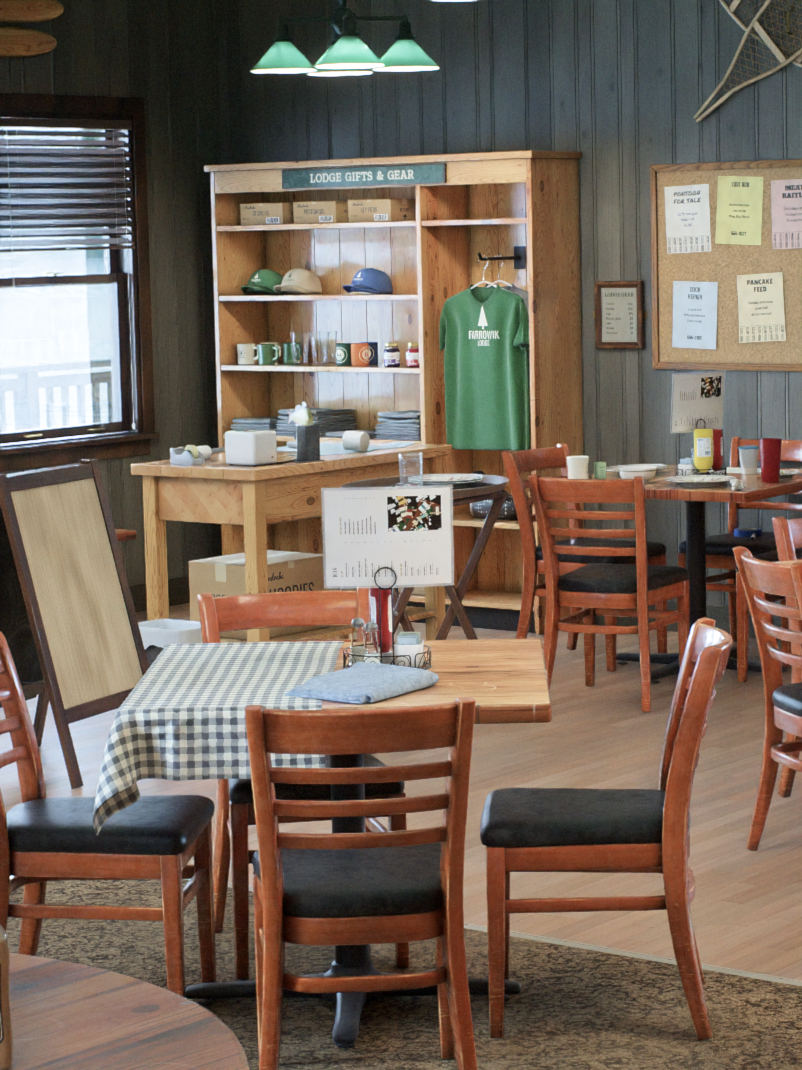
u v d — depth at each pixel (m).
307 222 12.210
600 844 5.752
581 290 11.662
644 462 11.553
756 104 11.040
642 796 5.963
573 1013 5.970
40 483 8.720
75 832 5.790
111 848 5.768
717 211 11.187
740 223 11.128
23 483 8.636
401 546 6.026
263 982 5.204
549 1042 5.762
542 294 11.433
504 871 5.748
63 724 8.539
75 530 8.847
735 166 11.106
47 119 11.863
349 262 12.413
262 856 5.165
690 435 11.398
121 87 12.288
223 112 12.808
